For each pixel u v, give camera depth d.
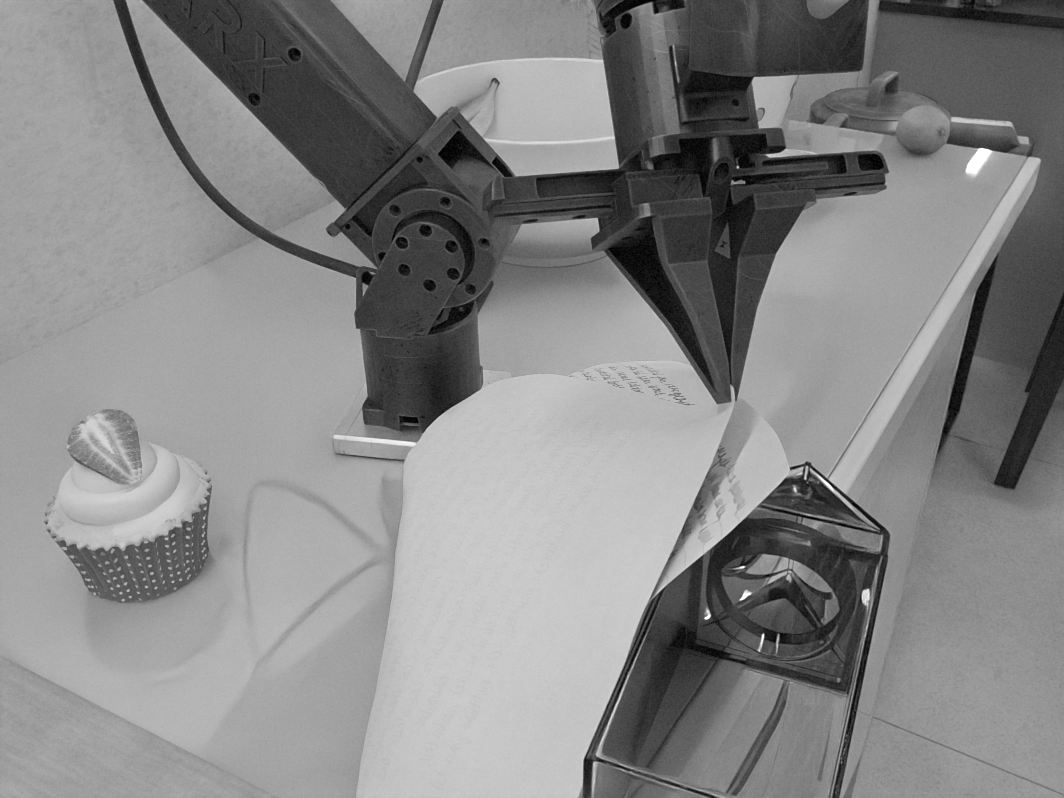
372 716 0.354
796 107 1.830
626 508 0.372
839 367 0.609
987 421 2.138
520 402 0.451
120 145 0.659
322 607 0.444
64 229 0.641
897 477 0.862
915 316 0.662
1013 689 1.532
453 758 0.325
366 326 0.496
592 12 0.880
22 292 0.628
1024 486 1.950
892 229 0.781
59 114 0.616
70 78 0.616
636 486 0.380
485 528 0.387
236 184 0.752
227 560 0.470
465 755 0.324
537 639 0.344
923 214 0.805
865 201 0.829
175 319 0.672
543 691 0.330
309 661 0.417
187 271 0.735
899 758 1.431
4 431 0.563
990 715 1.492
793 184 0.410
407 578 0.387
